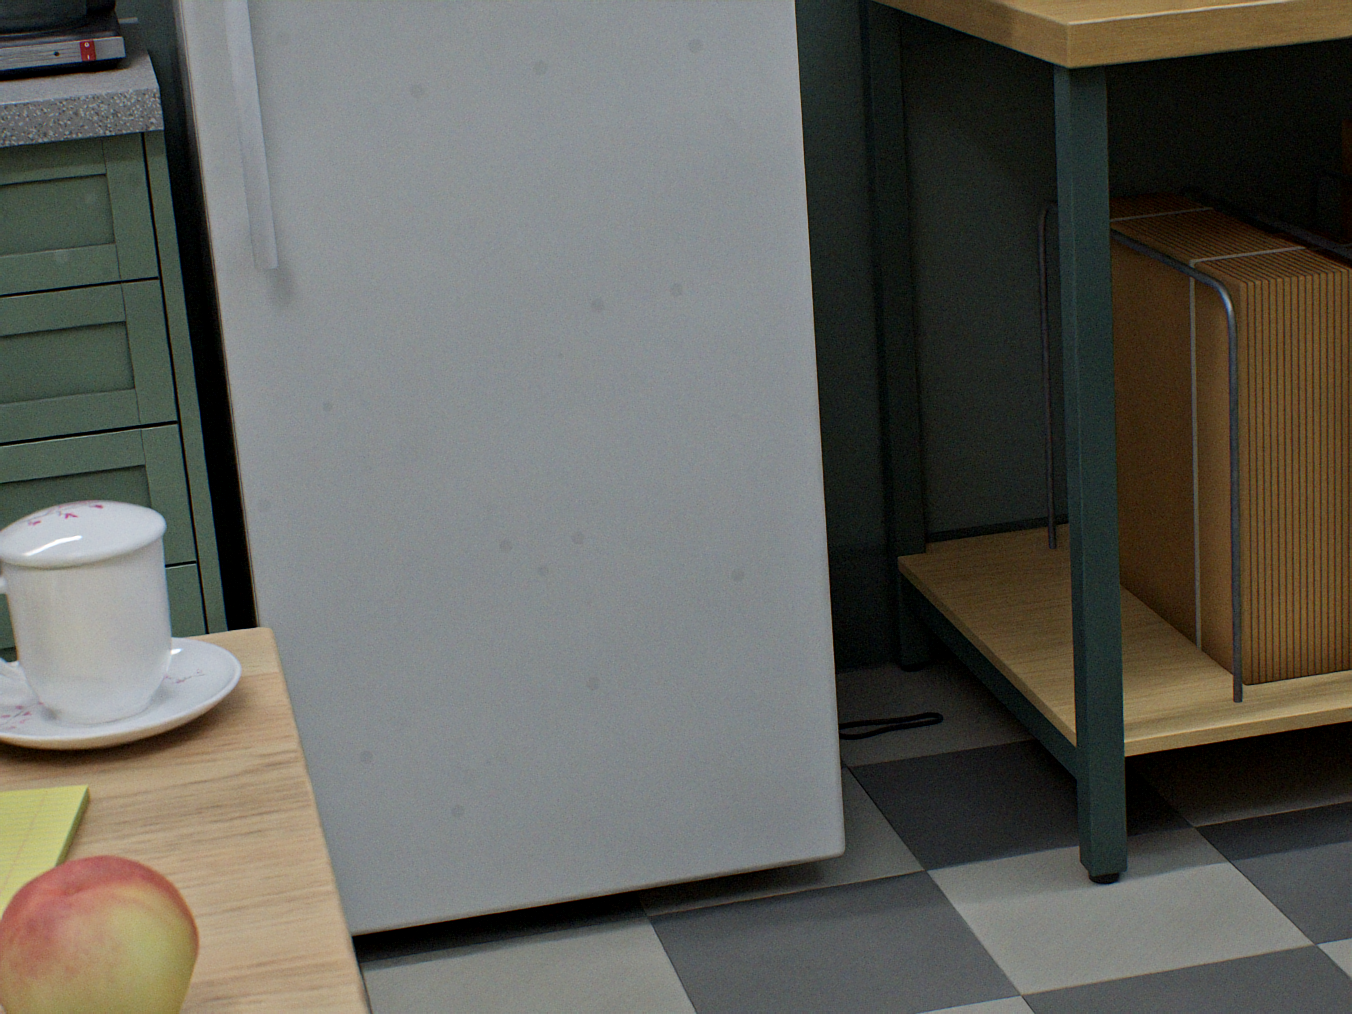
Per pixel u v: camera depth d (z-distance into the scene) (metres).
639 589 2.769
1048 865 2.944
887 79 3.299
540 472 2.713
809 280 2.720
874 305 3.448
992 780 3.173
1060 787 3.139
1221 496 2.955
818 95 3.359
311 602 2.701
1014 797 3.122
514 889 2.831
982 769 3.207
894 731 3.339
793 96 2.663
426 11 2.566
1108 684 2.819
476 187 2.622
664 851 2.854
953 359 3.490
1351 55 3.490
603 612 2.767
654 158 2.650
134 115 2.566
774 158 2.675
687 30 2.623
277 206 2.587
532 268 2.655
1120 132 3.454
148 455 2.698
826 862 2.994
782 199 2.688
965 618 3.235
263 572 2.683
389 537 2.699
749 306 2.711
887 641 3.559
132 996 1.058
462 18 2.575
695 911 2.903
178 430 2.697
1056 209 3.263
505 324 2.665
